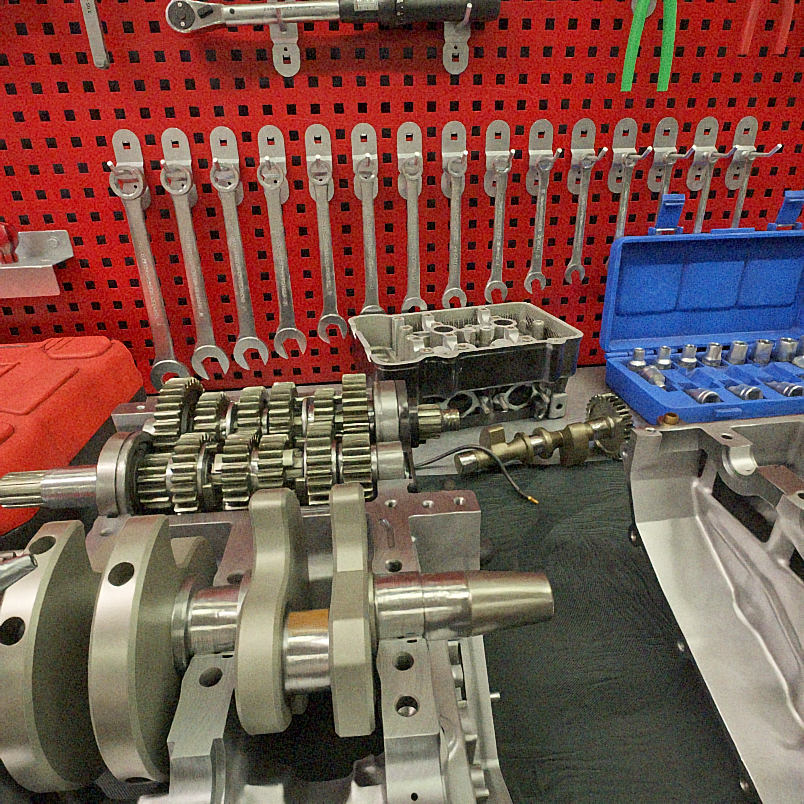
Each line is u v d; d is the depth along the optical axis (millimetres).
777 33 614
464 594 222
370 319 698
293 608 225
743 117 679
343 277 711
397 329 680
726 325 768
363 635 184
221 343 731
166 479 309
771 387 653
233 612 216
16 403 475
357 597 200
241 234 706
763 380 678
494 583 227
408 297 704
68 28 563
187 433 326
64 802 212
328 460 302
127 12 563
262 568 218
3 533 407
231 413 359
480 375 595
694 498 370
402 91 624
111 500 293
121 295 689
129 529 199
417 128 642
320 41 594
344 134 668
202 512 311
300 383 770
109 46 574
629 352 736
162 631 198
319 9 553
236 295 678
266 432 360
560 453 566
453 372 572
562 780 292
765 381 679
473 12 568
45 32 589
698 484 369
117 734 173
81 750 198
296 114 653
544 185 667
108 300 690
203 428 345
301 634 198
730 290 743
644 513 367
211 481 316
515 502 514
